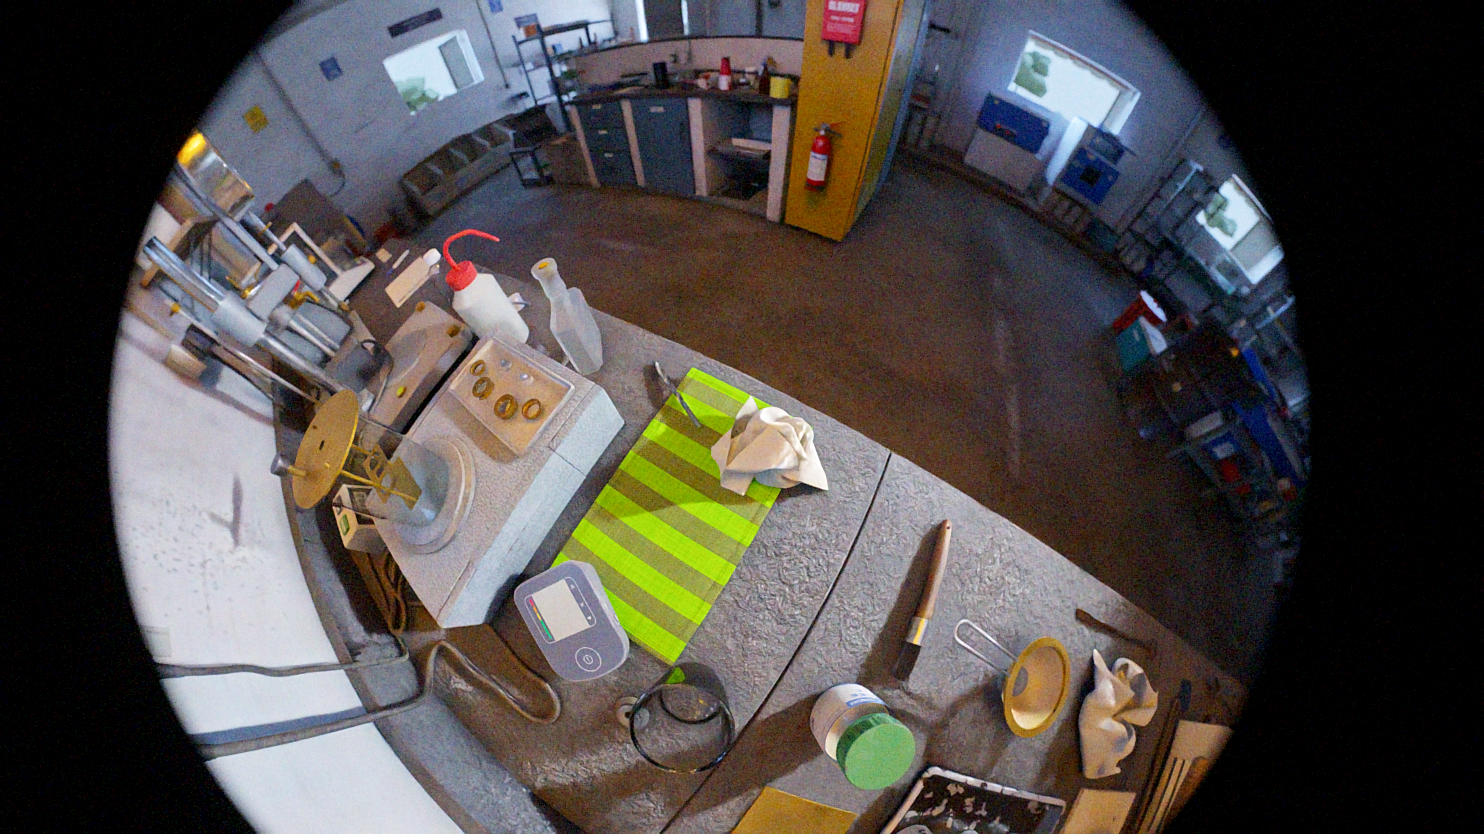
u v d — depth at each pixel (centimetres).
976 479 117.6
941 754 21.2
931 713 23.7
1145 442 113.1
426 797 13.8
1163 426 96.5
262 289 16.6
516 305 50.3
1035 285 174.0
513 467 28.4
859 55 79.1
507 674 27.7
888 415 132.6
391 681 21.8
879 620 29.0
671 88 142.9
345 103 121.9
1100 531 98.1
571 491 34.7
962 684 24.5
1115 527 97.0
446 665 27.6
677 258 181.5
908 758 15.3
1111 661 20.3
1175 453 97.5
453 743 20.8
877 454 36.7
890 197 218.7
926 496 34.1
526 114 196.2
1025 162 201.5
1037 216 224.9
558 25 151.9
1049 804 13.5
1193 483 93.7
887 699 25.2
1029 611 26.5
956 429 127.9
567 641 26.6
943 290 166.4
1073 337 151.5
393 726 17.0
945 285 168.5
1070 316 160.7
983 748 20.4
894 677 26.2
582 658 26.3
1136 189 139.5
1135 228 171.3
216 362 24.0
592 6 246.0
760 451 31.7
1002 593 28.1
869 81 87.9
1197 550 74.8
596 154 203.4
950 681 24.9
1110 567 89.4
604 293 172.2
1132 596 79.7
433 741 19.2
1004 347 147.2
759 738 24.7
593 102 159.6
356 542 28.6
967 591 29.0
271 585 17.2
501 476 28.1
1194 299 146.2
